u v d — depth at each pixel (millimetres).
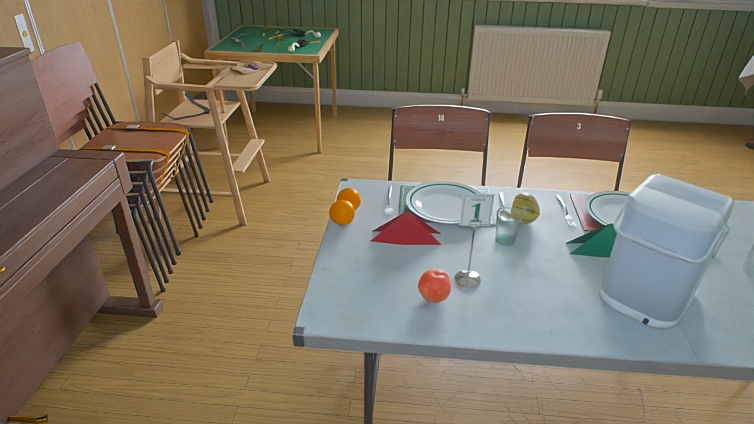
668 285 1156
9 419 1735
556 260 1444
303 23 4169
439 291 1242
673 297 1166
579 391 1964
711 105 4222
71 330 2051
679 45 4001
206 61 2879
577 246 1502
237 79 2624
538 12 3969
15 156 1709
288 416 1853
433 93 4380
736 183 3399
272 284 2467
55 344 1960
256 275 2522
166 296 2383
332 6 4080
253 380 1986
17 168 1721
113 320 2245
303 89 4458
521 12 3979
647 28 3958
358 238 1520
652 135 4050
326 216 2982
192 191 2827
